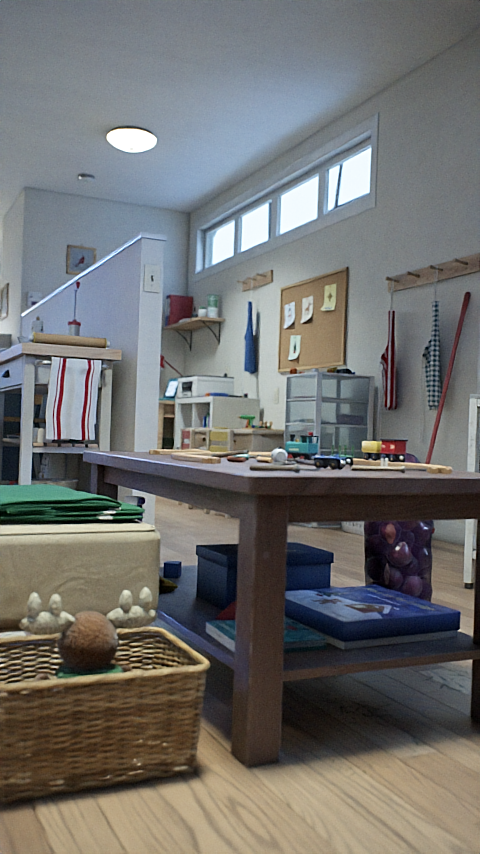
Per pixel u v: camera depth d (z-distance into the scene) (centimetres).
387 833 105.0
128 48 432.8
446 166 417.3
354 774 123.0
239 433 496.9
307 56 434.8
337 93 480.5
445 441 410.5
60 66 457.4
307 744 134.2
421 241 434.2
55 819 105.7
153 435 335.6
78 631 120.3
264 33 411.4
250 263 630.8
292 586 175.6
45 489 165.2
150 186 678.0
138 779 117.1
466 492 139.4
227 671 173.4
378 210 472.5
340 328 503.7
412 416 436.1
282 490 123.8
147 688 116.4
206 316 668.5
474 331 393.6
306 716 147.5
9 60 452.1
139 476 183.7
